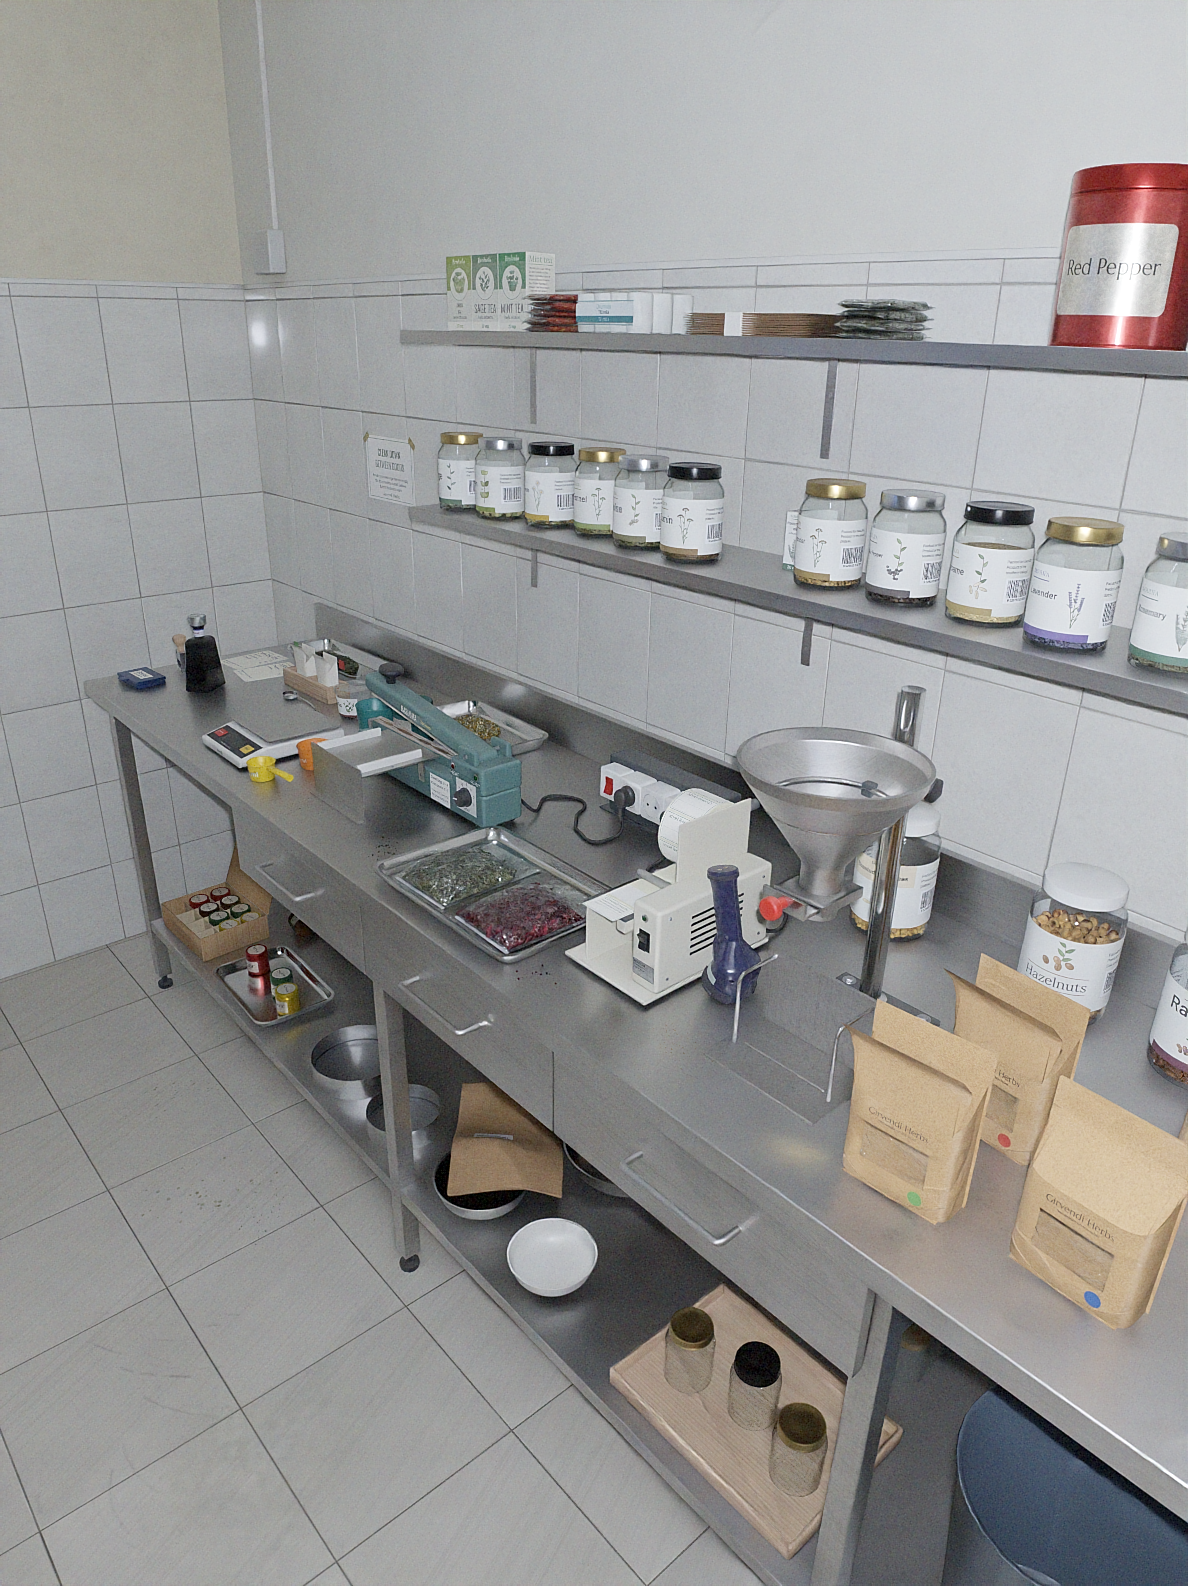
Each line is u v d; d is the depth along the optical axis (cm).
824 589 144.8
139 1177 226.8
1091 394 125.6
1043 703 140.6
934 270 136.2
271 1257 208.1
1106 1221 89.5
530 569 216.8
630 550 167.7
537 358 198.7
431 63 199.6
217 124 262.1
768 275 155.6
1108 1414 84.3
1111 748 135.1
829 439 154.7
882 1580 134.4
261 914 276.6
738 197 155.9
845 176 142.1
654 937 133.2
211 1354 187.5
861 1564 136.3
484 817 180.5
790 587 145.4
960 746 151.8
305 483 280.4
